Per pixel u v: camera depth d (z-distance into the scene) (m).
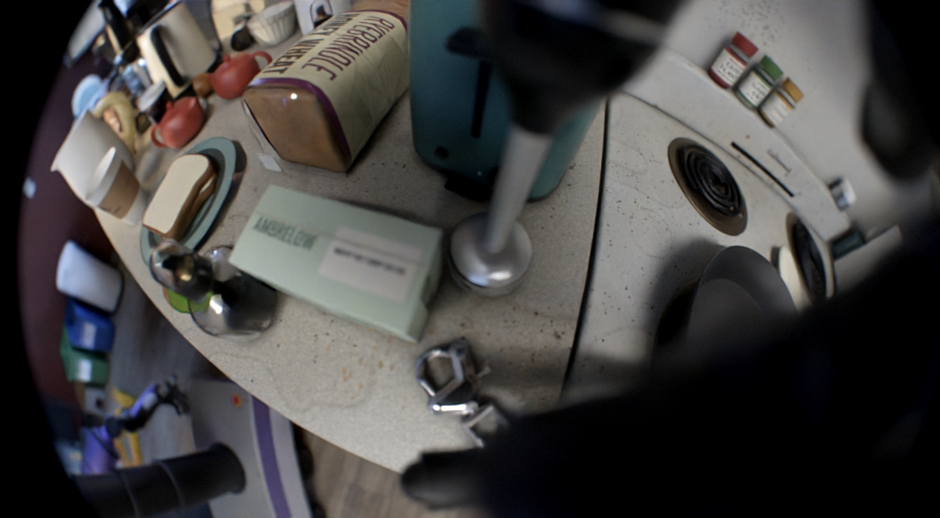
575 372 0.222
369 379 0.199
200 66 0.268
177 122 0.213
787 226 0.353
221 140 0.245
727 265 0.239
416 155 0.281
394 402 0.195
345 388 0.193
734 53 0.252
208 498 0.332
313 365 0.195
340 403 0.188
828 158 0.274
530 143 0.105
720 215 0.318
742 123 0.320
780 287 0.223
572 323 0.236
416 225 0.165
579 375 0.220
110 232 0.177
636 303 0.251
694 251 0.286
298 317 0.207
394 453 0.179
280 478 0.634
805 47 0.155
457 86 0.170
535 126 0.093
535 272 0.249
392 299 0.147
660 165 0.332
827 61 0.136
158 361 0.765
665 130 0.369
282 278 0.142
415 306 0.150
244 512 0.463
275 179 0.251
